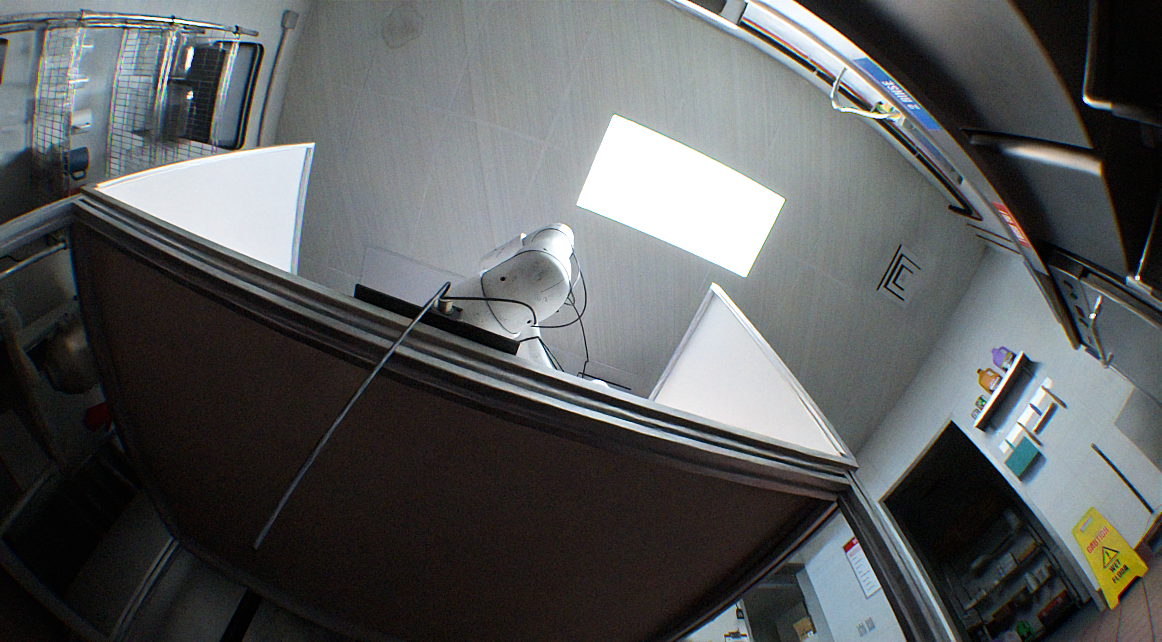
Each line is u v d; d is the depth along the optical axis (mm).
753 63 1859
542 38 1828
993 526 2793
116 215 365
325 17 1654
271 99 1746
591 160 2137
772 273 2440
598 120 2045
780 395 938
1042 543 2001
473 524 660
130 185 492
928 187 2107
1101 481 848
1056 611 1272
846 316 2576
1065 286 495
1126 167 171
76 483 737
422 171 2154
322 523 694
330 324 434
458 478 604
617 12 1758
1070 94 162
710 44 1825
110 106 649
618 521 651
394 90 1924
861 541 495
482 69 1900
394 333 476
